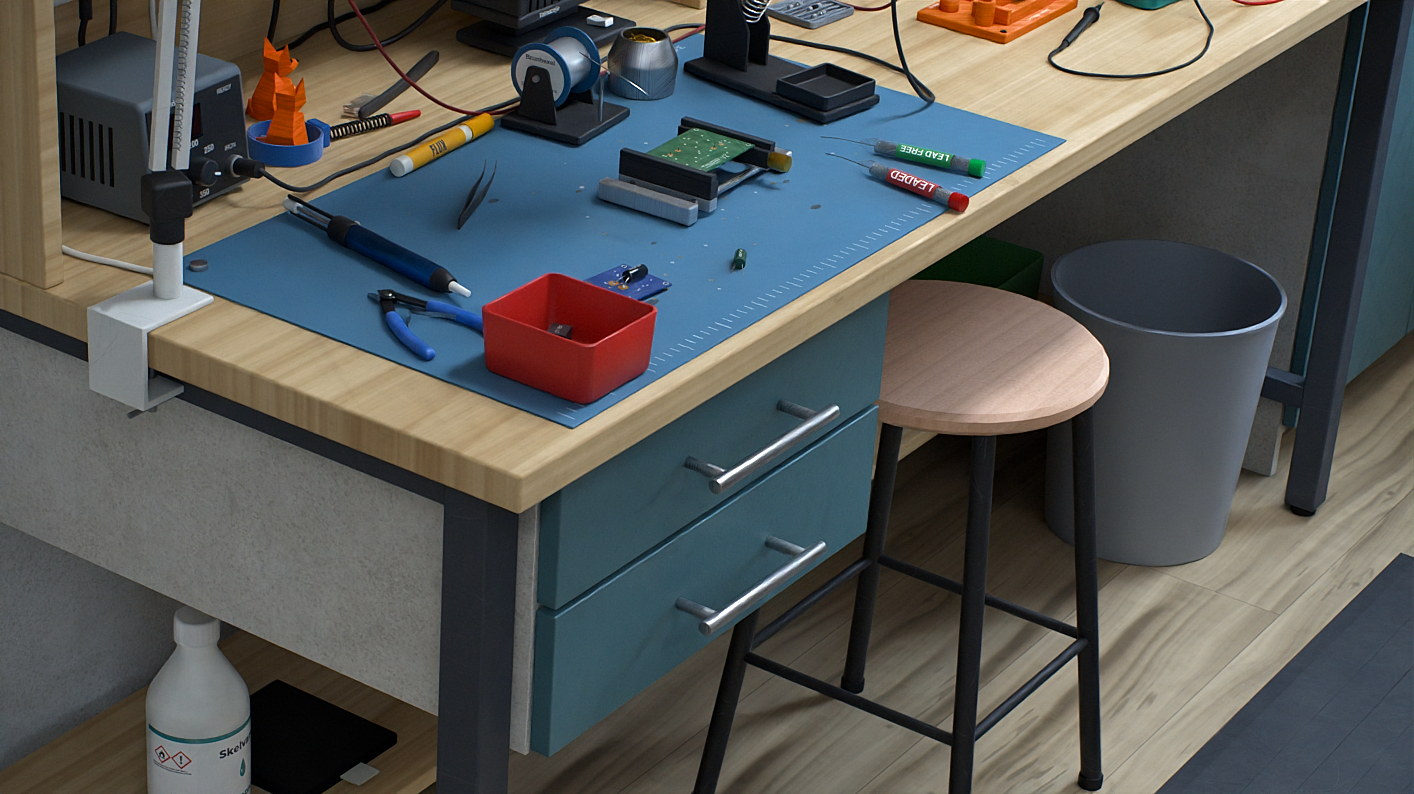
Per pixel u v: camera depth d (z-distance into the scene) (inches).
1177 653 134.09
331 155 99.35
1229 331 134.85
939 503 145.37
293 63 101.58
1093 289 143.82
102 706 113.14
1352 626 136.80
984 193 99.88
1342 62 140.27
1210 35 115.20
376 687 90.71
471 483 81.19
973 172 100.69
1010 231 153.72
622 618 88.75
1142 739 127.54
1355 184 138.44
